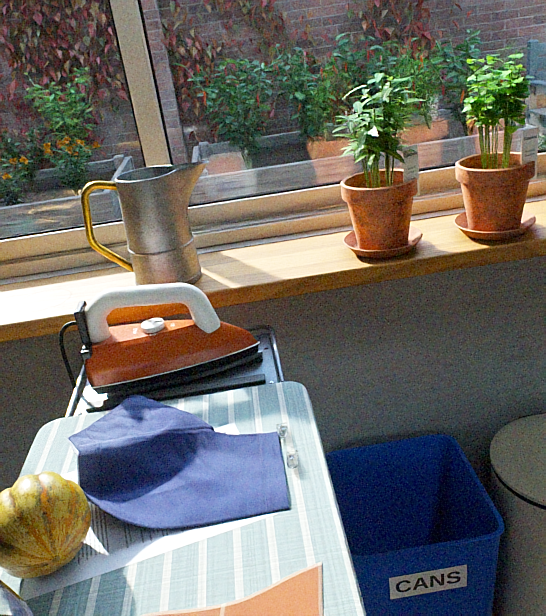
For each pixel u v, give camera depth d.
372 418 1.411
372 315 1.305
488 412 1.434
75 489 0.617
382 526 1.473
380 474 1.418
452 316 1.324
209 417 0.822
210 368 0.936
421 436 1.401
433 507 1.466
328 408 1.389
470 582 1.175
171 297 0.903
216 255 1.191
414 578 1.153
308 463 0.712
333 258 1.096
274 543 0.611
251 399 0.847
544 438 1.252
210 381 0.932
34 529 0.572
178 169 1.018
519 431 1.296
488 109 1.010
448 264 1.054
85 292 1.105
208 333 0.928
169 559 0.610
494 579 1.190
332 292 1.275
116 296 0.896
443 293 1.300
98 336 0.914
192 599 0.564
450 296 1.304
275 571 0.580
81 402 0.926
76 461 0.773
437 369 1.374
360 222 1.058
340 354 1.336
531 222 1.085
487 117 1.020
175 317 1.265
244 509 0.654
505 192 1.033
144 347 0.905
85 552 0.633
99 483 0.711
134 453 0.725
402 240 1.069
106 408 0.899
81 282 1.154
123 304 0.901
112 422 0.829
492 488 1.291
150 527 0.642
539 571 1.220
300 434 0.763
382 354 1.345
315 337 1.313
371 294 1.285
